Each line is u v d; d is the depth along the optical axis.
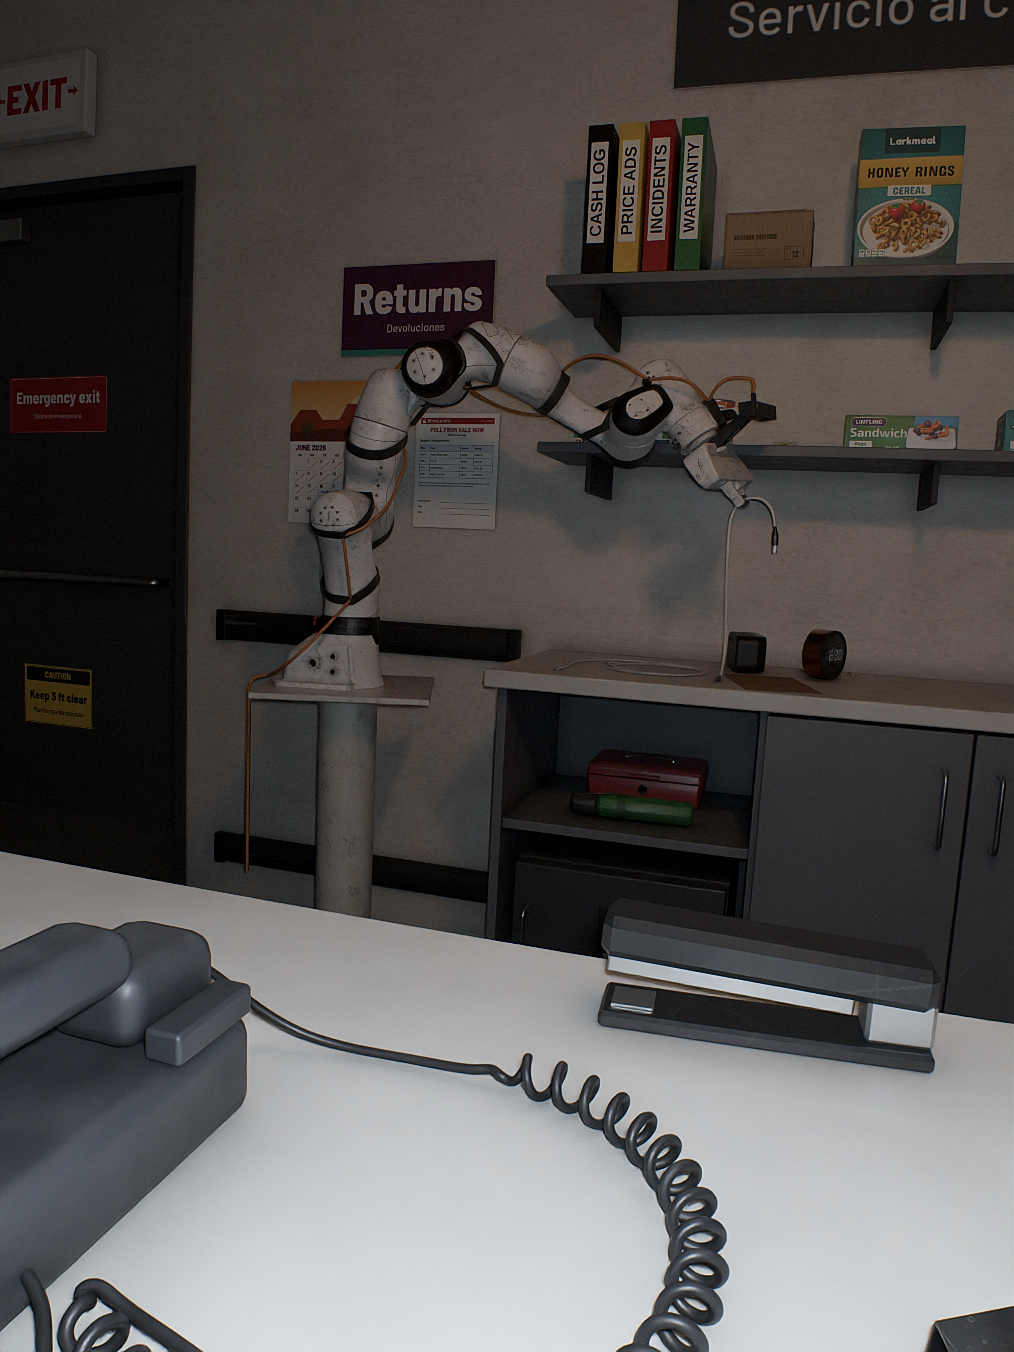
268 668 2.572
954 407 2.005
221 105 2.444
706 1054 0.426
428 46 2.264
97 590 2.783
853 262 1.864
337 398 2.425
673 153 1.864
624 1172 0.339
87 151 2.581
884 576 2.083
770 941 0.431
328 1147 0.345
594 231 1.925
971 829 1.624
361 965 0.502
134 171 2.542
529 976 0.499
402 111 2.300
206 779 2.669
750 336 2.115
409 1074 0.398
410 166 2.309
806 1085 0.402
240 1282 0.277
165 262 2.604
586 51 2.154
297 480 2.483
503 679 1.842
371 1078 0.394
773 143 2.056
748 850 1.775
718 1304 0.260
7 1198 0.251
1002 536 2.003
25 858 0.639
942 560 2.044
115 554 2.751
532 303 2.254
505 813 1.935
